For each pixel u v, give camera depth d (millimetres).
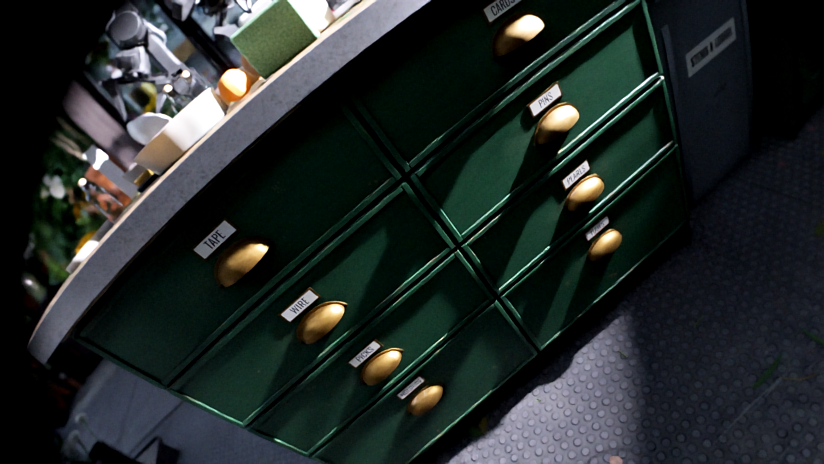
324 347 674
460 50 531
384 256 639
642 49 656
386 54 491
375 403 790
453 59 534
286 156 503
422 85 534
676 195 890
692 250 1031
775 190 998
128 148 2286
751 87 968
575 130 681
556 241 788
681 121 907
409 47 502
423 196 618
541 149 670
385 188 581
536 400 999
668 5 723
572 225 790
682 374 850
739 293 889
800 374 714
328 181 543
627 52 646
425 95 543
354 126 520
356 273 632
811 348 729
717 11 786
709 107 933
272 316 604
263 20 497
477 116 599
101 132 2159
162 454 1670
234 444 1551
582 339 1041
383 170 570
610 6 586
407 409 840
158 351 546
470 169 630
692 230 1069
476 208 671
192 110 492
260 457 1414
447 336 784
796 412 679
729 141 1043
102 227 525
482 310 797
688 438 763
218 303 556
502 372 925
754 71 1022
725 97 942
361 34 449
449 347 807
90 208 2501
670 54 787
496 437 991
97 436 2513
